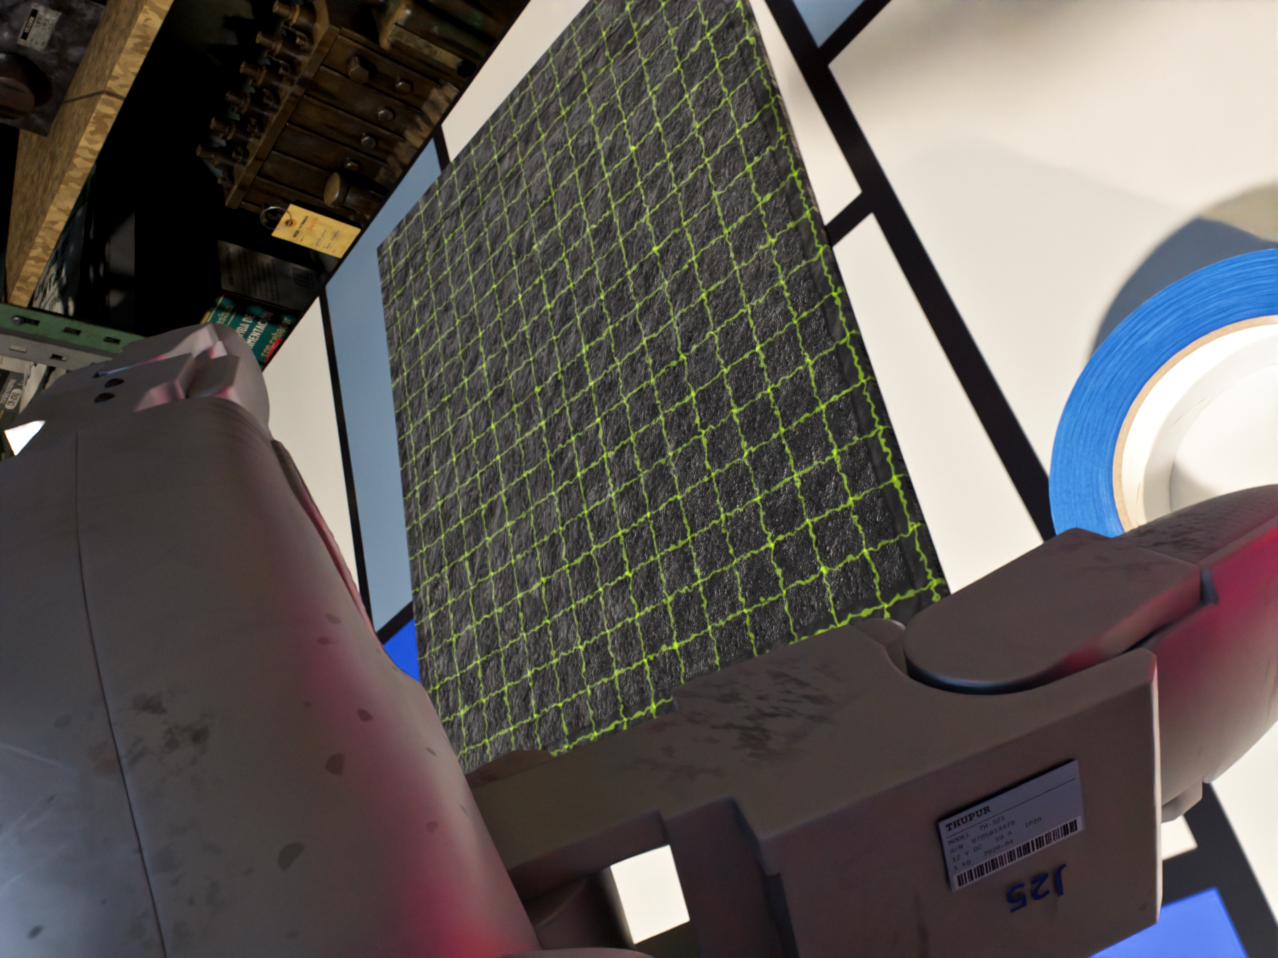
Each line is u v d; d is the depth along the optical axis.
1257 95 0.315
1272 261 0.271
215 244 1.418
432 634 0.607
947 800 0.076
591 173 0.565
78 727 0.064
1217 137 0.323
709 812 0.077
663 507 0.477
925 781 0.075
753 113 0.477
